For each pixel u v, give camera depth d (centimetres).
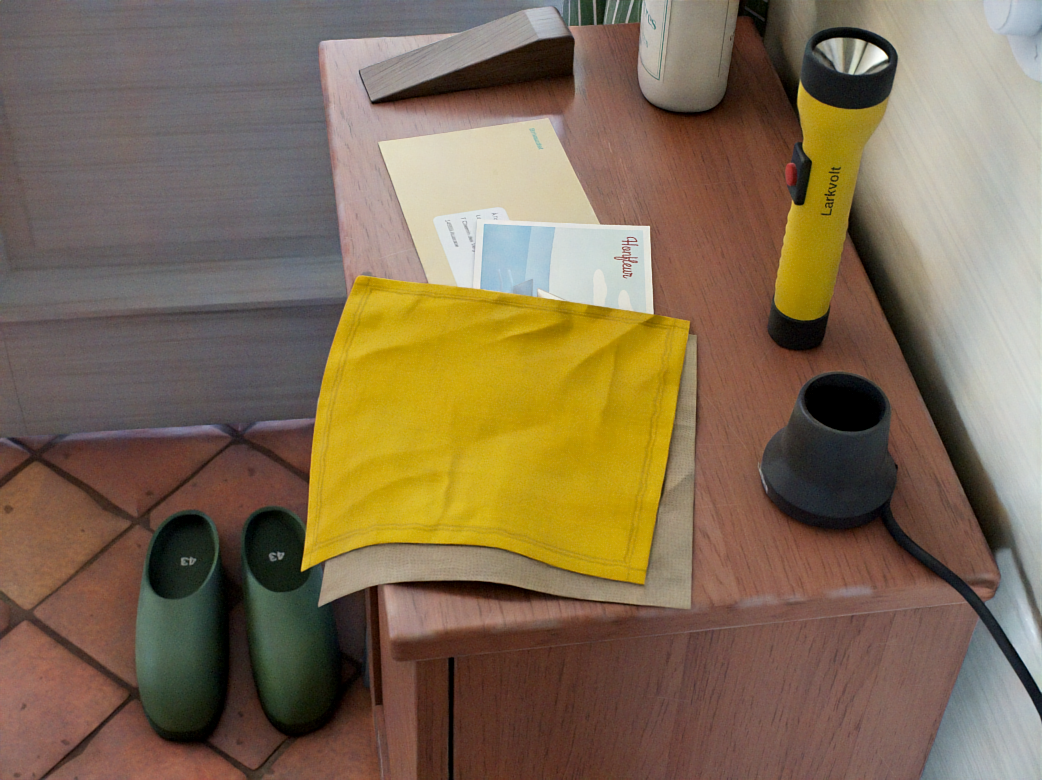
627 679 87.7
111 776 168.9
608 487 88.0
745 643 87.0
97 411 197.6
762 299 99.0
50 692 175.7
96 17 161.7
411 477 87.7
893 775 98.8
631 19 123.9
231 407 199.7
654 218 104.0
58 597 184.4
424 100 112.0
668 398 92.6
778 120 111.6
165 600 173.0
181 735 170.6
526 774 92.7
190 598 173.5
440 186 105.3
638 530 86.0
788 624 86.4
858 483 85.3
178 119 171.0
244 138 173.6
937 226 95.2
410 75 112.1
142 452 199.9
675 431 91.0
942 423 96.9
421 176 106.0
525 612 82.3
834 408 87.7
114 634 181.2
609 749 92.1
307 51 167.1
